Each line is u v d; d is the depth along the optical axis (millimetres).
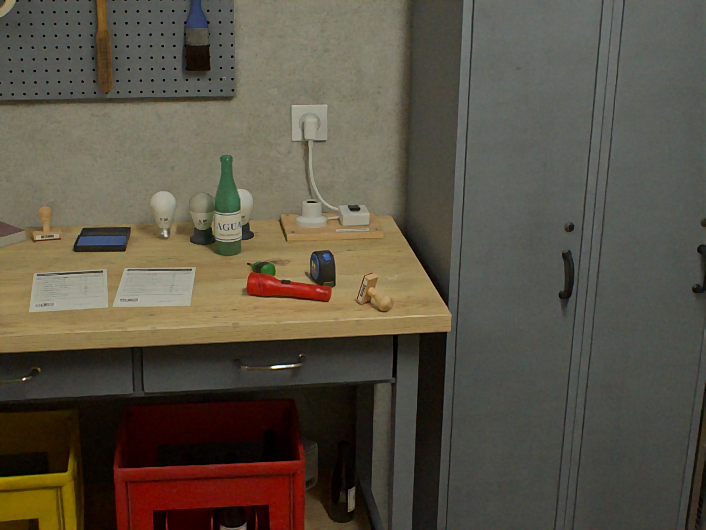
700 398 2592
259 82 2644
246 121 2671
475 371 2475
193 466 2426
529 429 2548
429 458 2650
